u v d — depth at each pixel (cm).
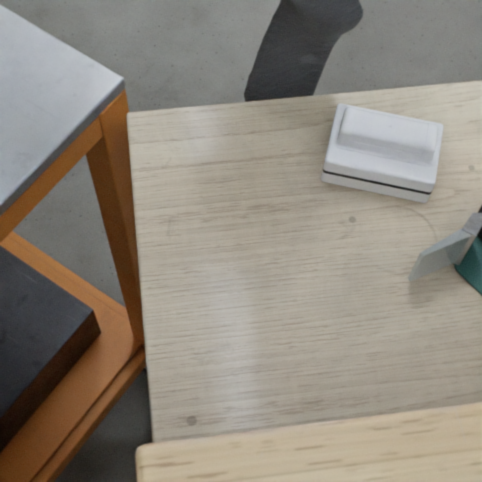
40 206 173.6
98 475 148.0
